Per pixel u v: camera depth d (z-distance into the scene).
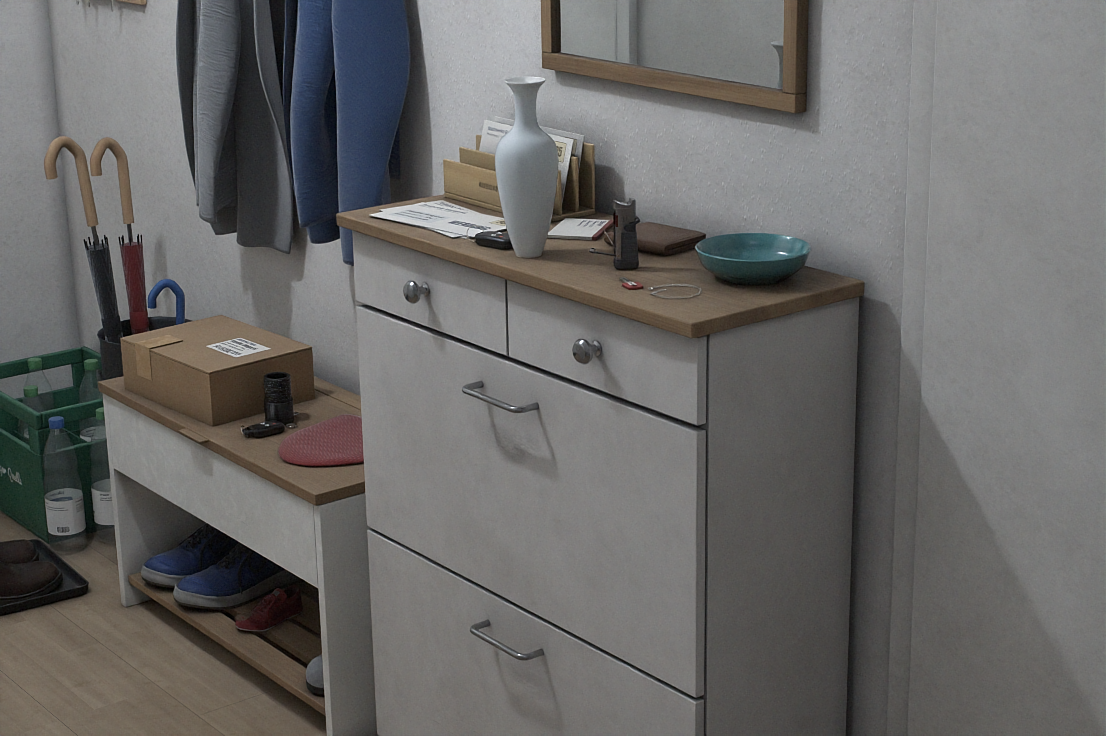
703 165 2.750
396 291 2.894
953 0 2.301
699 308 2.409
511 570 2.799
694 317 2.371
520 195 2.618
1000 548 2.413
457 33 3.155
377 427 3.016
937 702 2.553
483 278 2.709
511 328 2.679
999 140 2.288
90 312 4.524
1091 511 2.290
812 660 2.643
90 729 3.341
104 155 4.296
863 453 2.612
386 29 3.205
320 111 3.258
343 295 3.604
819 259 2.605
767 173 2.651
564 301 2.571
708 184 2.750
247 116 3.597
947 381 2.428
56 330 4.567
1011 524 2.391
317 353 3.723
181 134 3.987
